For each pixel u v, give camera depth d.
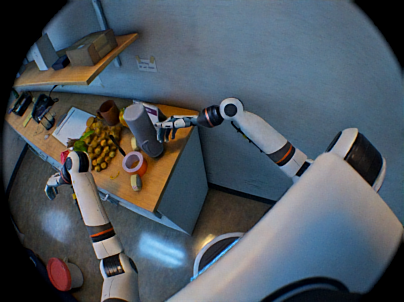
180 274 1.241
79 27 0.516
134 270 0.387
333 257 0.100
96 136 0.679
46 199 1.553
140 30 0.517
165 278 1.222
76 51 0.390
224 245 1.116
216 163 1.183
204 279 0.108
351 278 0.087
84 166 0.434
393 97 0.360
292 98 0.585
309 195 0.127
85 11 0.440
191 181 1.019
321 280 0.090
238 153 1.001
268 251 0.109
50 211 1.482
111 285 0.280
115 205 1.534
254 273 0.103
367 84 0.394
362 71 0.372
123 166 0.640
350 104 0.490
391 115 0.415
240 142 0.911
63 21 0.476
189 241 1.375
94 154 0.674
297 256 0.105
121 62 0.676
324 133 0.654
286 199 0.133
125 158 0.655
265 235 0.117
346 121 0.555
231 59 0.542
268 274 0.101
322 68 0.441
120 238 1.385
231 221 1.440
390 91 0.354
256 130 0.521
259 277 0.101
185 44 0.538
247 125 0.521
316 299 0.065
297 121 0.664
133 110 0.516
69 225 1.420
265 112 0.690
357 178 0.130
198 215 1.460
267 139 0.521
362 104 0.462
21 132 0.893
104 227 0.404
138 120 0.510
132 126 0.523
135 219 1.471
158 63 0.640
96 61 0.428
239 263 0.108
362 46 0.309
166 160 0.701
